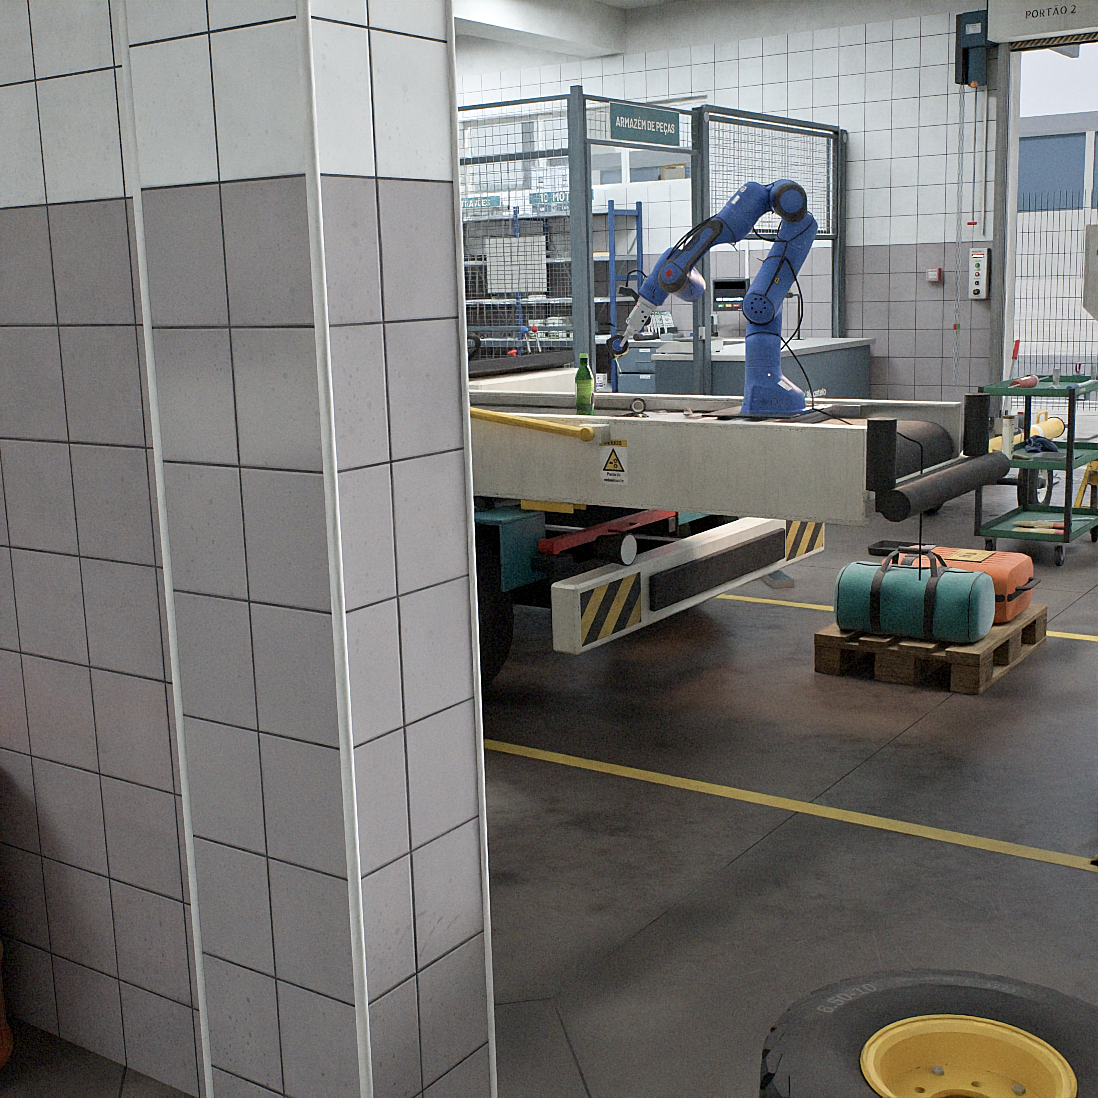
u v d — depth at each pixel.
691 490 4.219
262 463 2.028
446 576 2.186
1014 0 9.129
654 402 5.071
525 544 4.545
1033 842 3.564
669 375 9.013
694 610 6.109
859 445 3.894
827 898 3.284
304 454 1.977
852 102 10.150
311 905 2.127
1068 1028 2.098
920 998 2.201
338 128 1.914
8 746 2.709
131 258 2.278
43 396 2.467
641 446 4.291
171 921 2.512
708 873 3.440
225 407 2.051
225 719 2.167
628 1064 2.620
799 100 10.372
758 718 4.614
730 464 4.130
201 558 2.136
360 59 1.939
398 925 2.158
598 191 11.461
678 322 11.248
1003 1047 2.121
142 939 2.570
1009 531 6.805
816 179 10.066
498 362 5.940
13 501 2.568
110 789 2.548
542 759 4.287
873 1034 2.133
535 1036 2.727
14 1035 2.789
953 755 4.211
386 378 2.035
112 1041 2.678
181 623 2.188
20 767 2.698
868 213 10.221
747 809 3.840
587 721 4.638
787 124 9.498
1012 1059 2.113
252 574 2.078
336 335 1.943
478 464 4.658
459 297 2.154
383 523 2.055
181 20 1.971
